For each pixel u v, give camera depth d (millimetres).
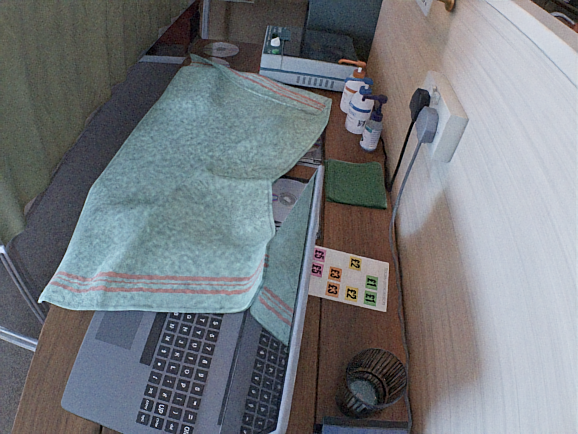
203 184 777
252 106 1009
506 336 368
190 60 1164
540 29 317
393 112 964
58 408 465
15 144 586
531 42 352
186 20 2533
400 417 533
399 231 809
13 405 1032
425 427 504
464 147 547
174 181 794
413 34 835
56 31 601
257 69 1165
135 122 2133
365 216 803
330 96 1106
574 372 239
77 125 809
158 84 2434
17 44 482
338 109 1064
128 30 976
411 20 853
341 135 981
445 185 605
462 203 537
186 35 2623
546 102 333
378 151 958
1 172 534
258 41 2485
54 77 657
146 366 528
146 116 934
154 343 553
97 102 900
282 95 1055
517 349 341
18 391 1073
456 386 452
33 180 667
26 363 1155
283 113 1004
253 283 623
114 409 475
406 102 861
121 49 927
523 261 364
